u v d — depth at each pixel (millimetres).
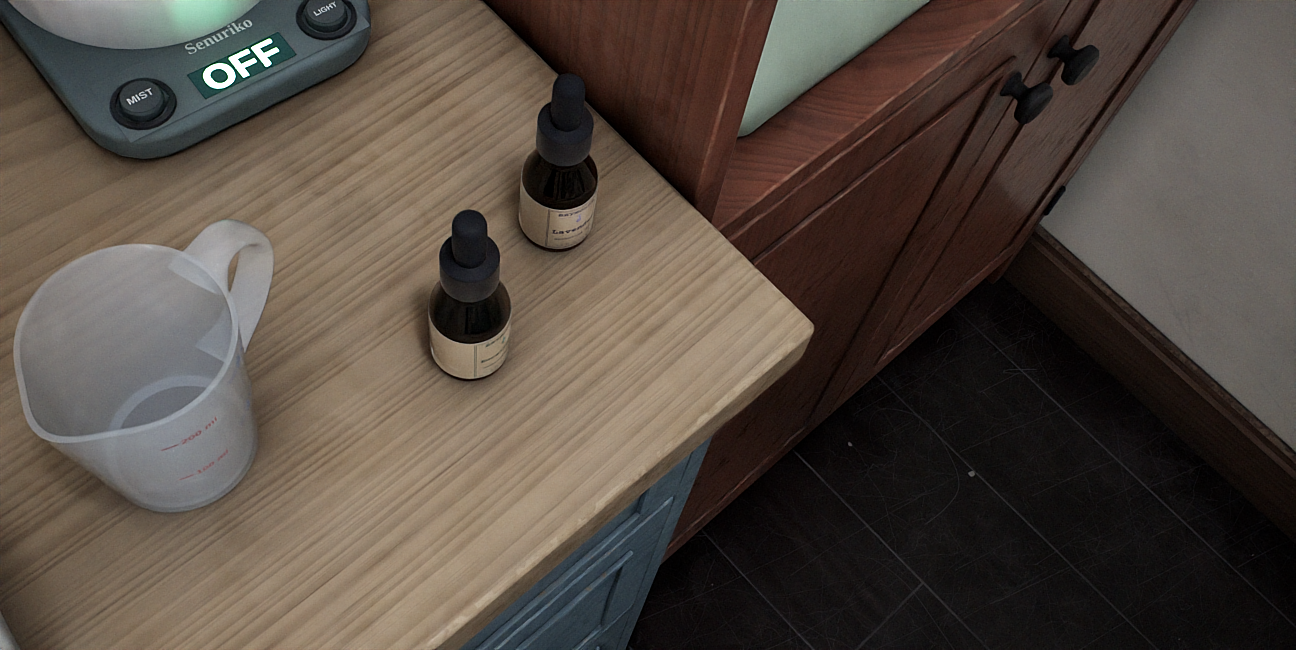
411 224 570
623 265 575
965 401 1582
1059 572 1492
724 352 561
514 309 557
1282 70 1215
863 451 1531
